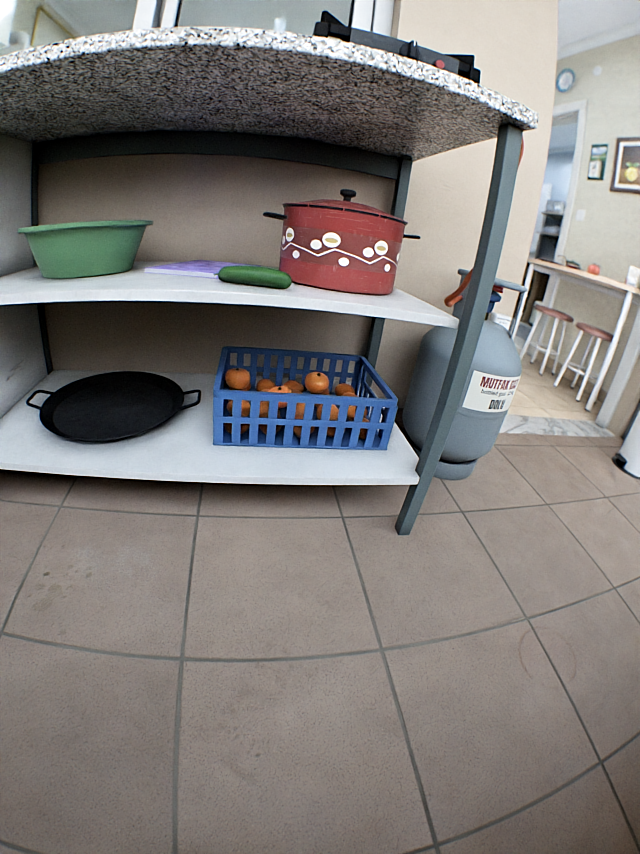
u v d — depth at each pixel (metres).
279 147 0.739
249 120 0.613
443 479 1.003
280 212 0.860
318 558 0.714
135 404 0.829
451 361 0.606
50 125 0.516
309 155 0.757
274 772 0.357
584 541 0.798
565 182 3.641
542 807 0.274
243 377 0.834
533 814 0.268
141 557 0.652
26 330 0.797
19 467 0.586
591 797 0.262
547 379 2.119
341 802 0.323
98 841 0.221
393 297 0.674
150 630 0.523
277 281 0.559
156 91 0.433
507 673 0.495
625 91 1.167
